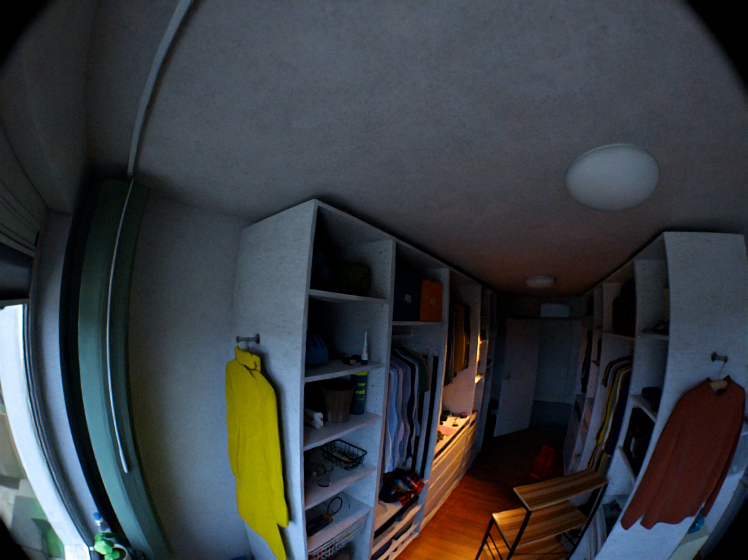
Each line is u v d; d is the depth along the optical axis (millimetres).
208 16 199
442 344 1752
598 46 171
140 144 490
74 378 539
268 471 768
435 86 386
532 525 916
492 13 201
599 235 941
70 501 263
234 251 1172
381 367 1163
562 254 1359
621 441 849
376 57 330
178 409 905
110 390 524
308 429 918
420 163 672
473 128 490
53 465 265
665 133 244
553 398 4938
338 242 1314
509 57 277
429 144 579
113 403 532
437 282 1830
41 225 340
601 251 1158
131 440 563
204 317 1048
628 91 218
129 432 564
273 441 758
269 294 937
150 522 502
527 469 2474
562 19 160
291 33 272
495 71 317
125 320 611
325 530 874
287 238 901
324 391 1010
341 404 1004
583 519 791
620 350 1555
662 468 371
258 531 831
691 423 338
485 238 1276
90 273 520
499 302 4477
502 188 741
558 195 700
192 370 984
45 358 374
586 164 452
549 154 511
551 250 1316
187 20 191
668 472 341
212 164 671
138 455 585
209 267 1070
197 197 906
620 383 1157
